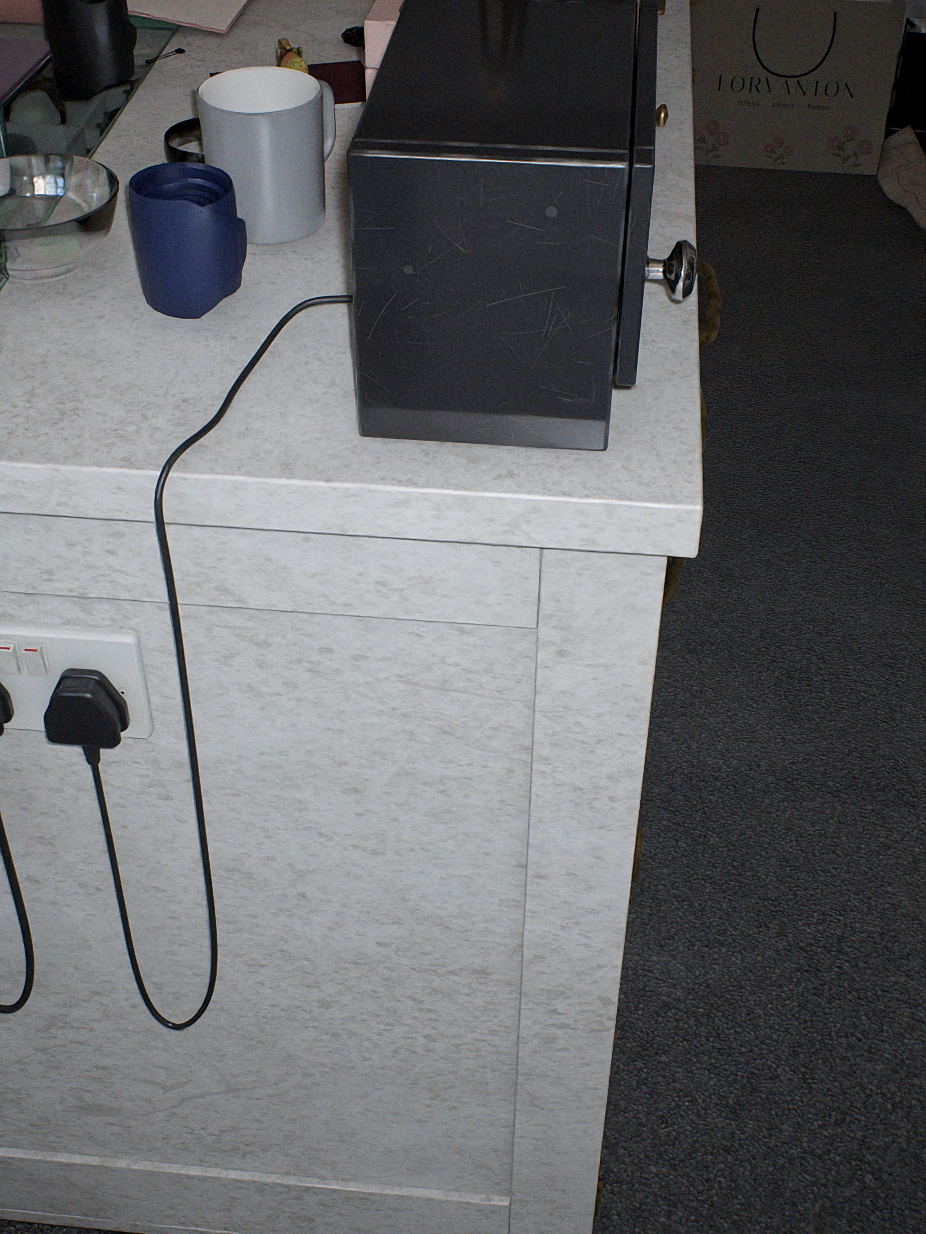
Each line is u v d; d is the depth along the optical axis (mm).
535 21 910
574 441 864
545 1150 1261
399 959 1139
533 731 972
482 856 1060
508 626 920
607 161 763
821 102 3243
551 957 1107
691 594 2243
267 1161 1330
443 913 1102
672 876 1841
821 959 1750
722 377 2696
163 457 868
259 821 1061
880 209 3197
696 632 2179
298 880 1096
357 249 804
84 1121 1320
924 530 2362
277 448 876
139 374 935
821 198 3236
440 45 880
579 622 912
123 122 1222
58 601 955
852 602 2230
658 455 871
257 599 927
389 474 856
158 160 1168
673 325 982
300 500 859
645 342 966
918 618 2204
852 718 2048
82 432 887
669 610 2216
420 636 942
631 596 896
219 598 930
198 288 972
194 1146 1327
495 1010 1166
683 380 932
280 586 919
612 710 953
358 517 862
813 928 1783
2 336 969
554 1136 1248
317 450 874
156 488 853
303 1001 1183
